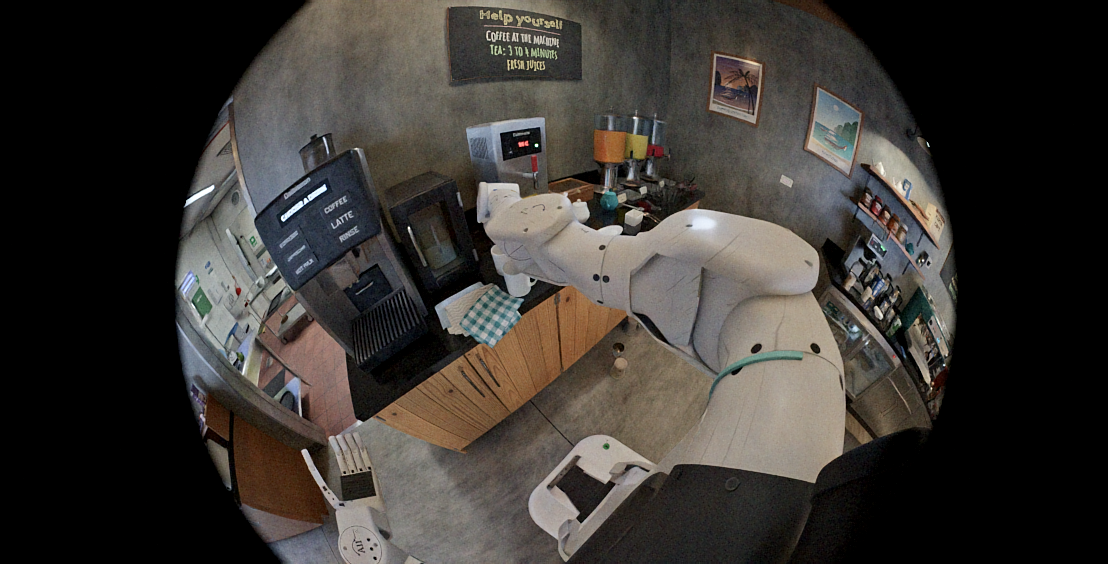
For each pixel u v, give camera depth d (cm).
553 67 81.3
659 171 216.7
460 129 77.8
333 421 98.0
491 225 32.0
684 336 20.9
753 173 140.1
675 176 205.9
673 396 130.1
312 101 21.8
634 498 8.8
